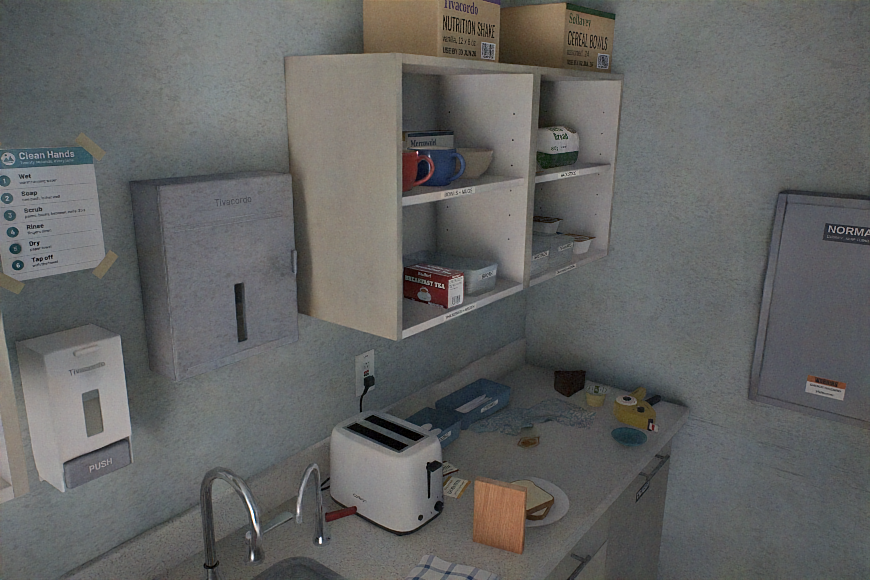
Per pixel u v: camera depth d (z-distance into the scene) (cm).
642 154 210.8
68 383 107.9
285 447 162.4
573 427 201.8
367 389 179.5
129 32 116.0
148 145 122.0
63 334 113.2
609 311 228.5
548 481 173.0
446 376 212.2
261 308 136.3
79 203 114.1
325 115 138.1
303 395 164.2
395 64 124.7
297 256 152.5
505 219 177.3
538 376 238.8
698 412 217.1
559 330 241.8
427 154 148.2
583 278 231.8
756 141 190.7
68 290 115.2
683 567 231.7
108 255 119.5
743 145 193.0
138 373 128.2
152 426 132.6
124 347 125.0
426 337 201.1
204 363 127.6
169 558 138.6
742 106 191.1
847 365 179.6
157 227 117.3
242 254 130.3
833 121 178.8
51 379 105.7
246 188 128.4
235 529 151.4
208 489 127.7
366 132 132.4
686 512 226.8
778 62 183.6
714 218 201.8
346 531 151.9
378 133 130.6
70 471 110.3
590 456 185.5
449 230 189.2
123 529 131.6
